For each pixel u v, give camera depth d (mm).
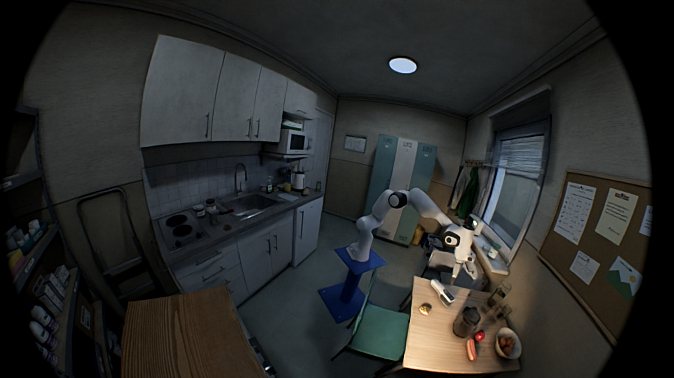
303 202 1628
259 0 481
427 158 2050
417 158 2125
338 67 1690
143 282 607
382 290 1621
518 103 518
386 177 2421
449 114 2008
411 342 464
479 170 1441
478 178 1396
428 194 2551
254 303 1237
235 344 363
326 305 1379
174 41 320
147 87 337
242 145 1429
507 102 717
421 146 2052
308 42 1139
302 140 1719
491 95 962
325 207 3623
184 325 334
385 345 651
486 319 448
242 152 1456
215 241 786
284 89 1286
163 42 269
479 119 1422
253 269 1202
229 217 1058
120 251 449
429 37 678
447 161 2254
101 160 283
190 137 712
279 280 1611
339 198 3412
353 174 3150
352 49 1203
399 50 1020
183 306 411
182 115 609
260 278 1309
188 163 957
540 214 387
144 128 418
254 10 580
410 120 2397
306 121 2262
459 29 434
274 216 1265
